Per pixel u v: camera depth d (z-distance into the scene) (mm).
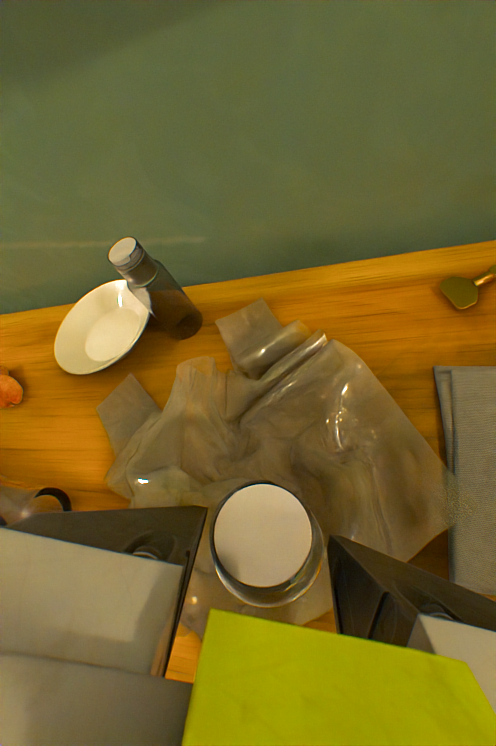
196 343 399
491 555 230
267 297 394
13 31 284
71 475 379
